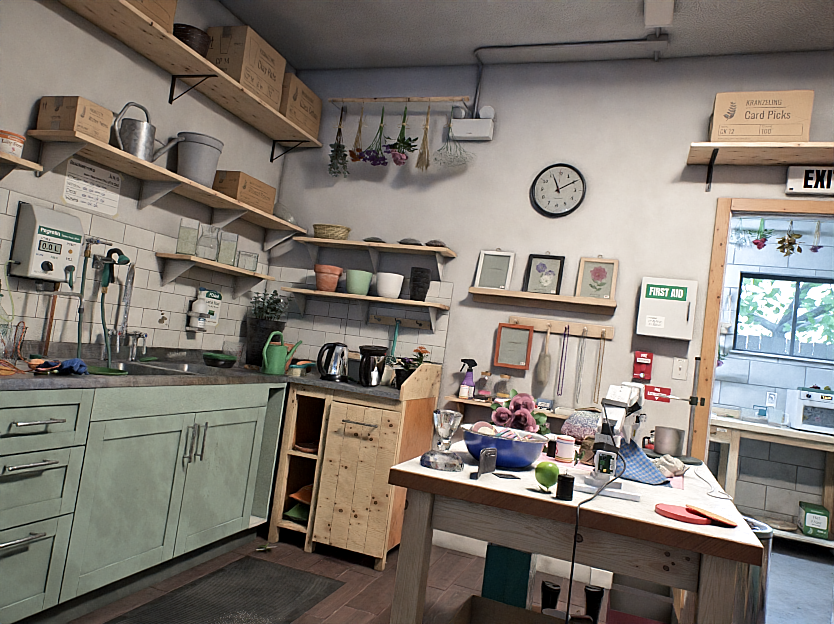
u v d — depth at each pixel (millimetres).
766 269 5401
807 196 3308
